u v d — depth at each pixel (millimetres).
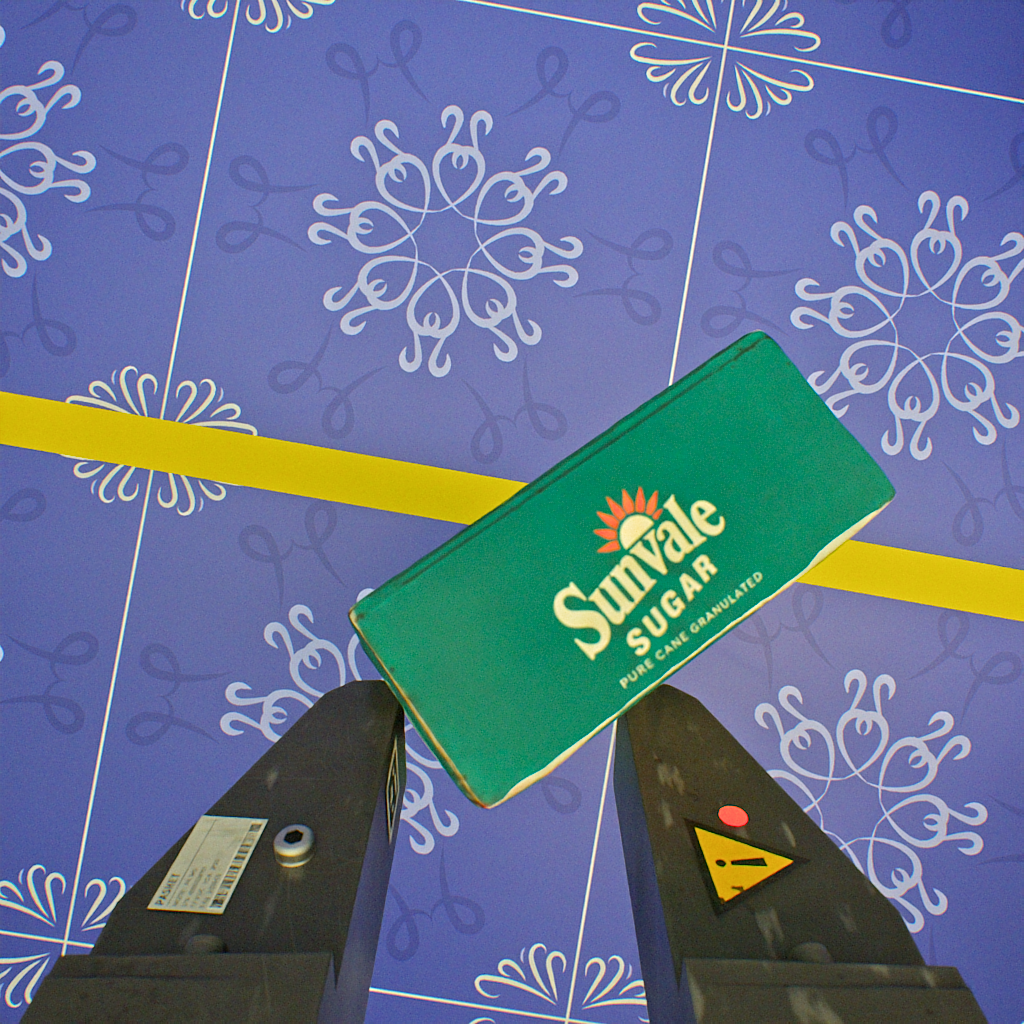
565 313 437
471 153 438
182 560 429
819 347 441
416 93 438
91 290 431
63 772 424
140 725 426
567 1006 428
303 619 429
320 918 123
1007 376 443
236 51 436
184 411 431
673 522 146
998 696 438
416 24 439
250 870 132
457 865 428
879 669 437
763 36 444
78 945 422
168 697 427
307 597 430
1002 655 439
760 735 434
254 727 427
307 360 433
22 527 427
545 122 440
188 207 434
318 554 431
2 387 428
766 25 445
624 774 169
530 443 435
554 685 137
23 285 430
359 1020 132
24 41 434
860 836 434
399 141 438
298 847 132
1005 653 439
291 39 437
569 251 438
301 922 123
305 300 434
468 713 136
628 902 430
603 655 139
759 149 443
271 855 134
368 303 435
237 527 430
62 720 425
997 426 442
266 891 128
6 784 423
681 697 175
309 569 430
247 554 430
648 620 142
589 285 438
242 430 431
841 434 154
